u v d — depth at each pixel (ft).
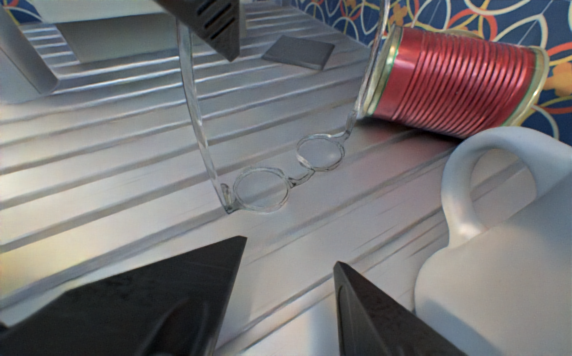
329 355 0.389
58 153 0.667
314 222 0.588
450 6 0.884
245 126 0.780
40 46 1.131
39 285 0.451
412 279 0.474
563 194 0.235
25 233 0.507
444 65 0.588
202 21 0.203
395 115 0.701
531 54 0.568
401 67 0.608
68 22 0.843
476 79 0.579
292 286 0.457
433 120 0.670
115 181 0.609
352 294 0.250
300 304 0.472
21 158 0.649
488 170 0.688
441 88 0.603
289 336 0.404
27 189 0.582
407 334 0.202
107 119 0.785
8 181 0.596
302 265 0.484
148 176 0.624
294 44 1.219
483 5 0.800
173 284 0.179
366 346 0.200
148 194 0.595
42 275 0.453
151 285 0.171
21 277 0.449
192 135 0.740
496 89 0.574
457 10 0.869
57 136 0.713
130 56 1.091
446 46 0.592
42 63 0.839
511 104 0.577
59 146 0.685
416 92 0.623
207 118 0.822
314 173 0.678
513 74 0.563
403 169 0.677
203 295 0.177
